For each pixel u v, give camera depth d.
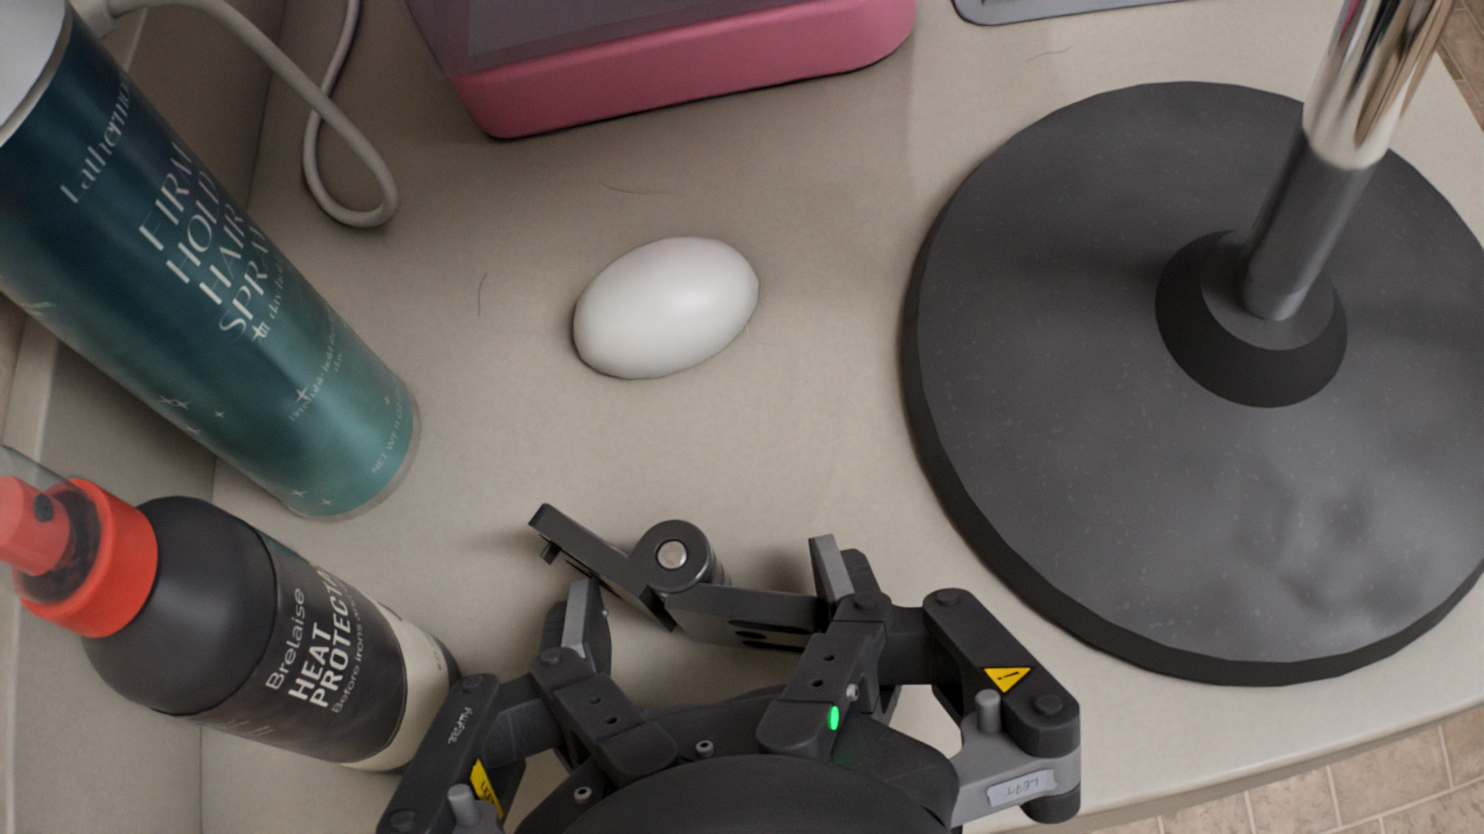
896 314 0.335
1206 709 0.268
